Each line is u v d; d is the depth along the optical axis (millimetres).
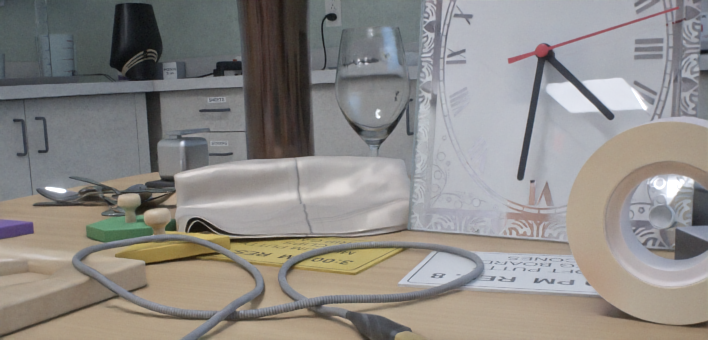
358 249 451
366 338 299
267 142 692
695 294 286
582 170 304
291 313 336
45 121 2213
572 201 308
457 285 357
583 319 307
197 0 3275
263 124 691
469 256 410
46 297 336
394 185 609
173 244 444
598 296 336
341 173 623
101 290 365
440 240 473
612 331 290
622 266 301
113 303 363
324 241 479
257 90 688
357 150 2372
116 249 488
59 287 344
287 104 687
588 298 335
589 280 309
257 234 488
